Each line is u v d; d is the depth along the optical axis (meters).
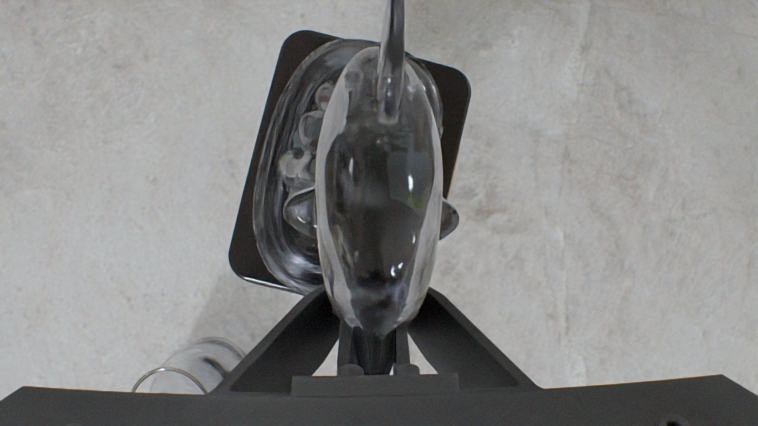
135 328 0.438
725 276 0.502
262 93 0.461
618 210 0.492
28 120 0.436
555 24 0.496
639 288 0.490
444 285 0.470
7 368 0.422
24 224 0.431
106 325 0.435
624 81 0.500
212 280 0.448
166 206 0.447
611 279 0.487
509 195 0.481
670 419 0.074
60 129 0.440
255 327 0.450
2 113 0.434
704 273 0.499
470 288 0.472
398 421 0.077
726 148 0.510
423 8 0.482
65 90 0.442
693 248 0.499
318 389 0.085
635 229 0.493
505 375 0.123
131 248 0.442
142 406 0.078
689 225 0.500
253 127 0.459
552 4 0.497
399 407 0.079
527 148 0.485
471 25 0.486
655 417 0.077
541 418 0.078
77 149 0.440
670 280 0.494
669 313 0.493
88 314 0.434
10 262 0.428
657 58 0.506
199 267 0.447
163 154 0.449
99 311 0.435
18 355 0.424
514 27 0.491
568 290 0.482
